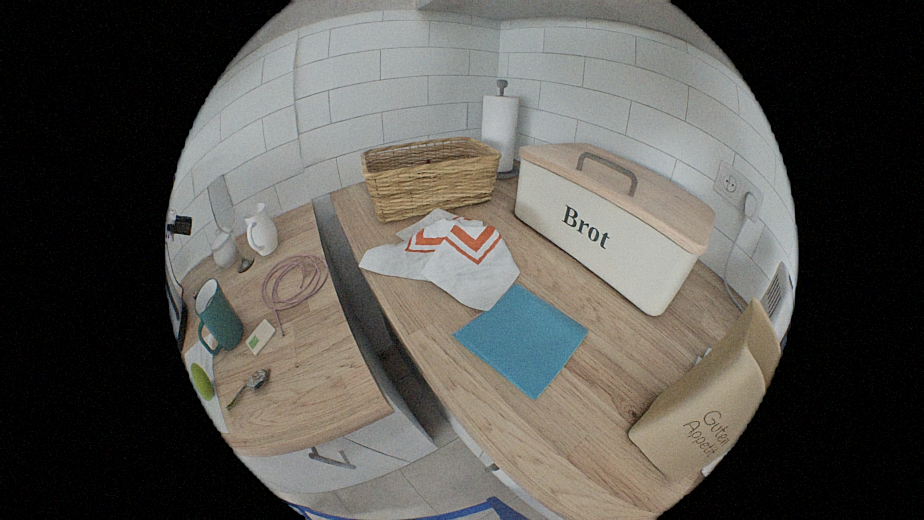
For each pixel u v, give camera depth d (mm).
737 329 114
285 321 292
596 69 476
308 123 476
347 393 231
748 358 71
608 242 358
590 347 298
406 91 602
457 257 379
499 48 671
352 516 432
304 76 385
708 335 289
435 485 694
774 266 229
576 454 188
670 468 122
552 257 440
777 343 57
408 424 409
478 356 286
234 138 323
